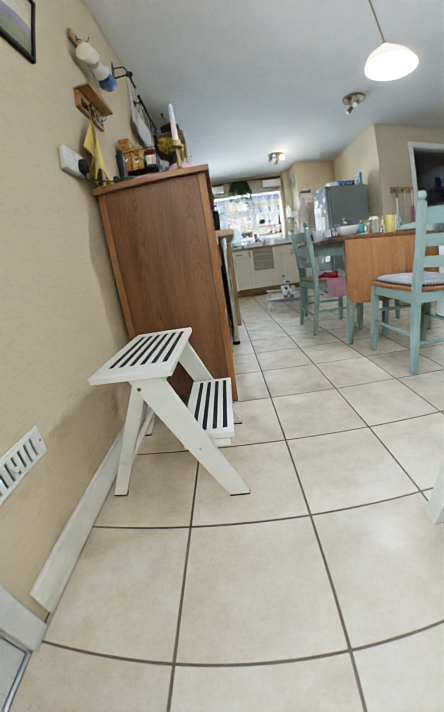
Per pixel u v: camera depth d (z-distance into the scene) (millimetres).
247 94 2052
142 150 1296
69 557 546
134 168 1308
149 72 1571
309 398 1188
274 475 787
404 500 591
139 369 624
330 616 382
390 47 823
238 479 714
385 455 762
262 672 308
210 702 266
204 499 739
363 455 787
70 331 772
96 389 880
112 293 1113
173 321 1165
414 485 625
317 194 3514
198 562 550
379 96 2026
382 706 198
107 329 1026
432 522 504
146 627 409
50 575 466
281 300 3185
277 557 533
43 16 537
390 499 609
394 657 272
